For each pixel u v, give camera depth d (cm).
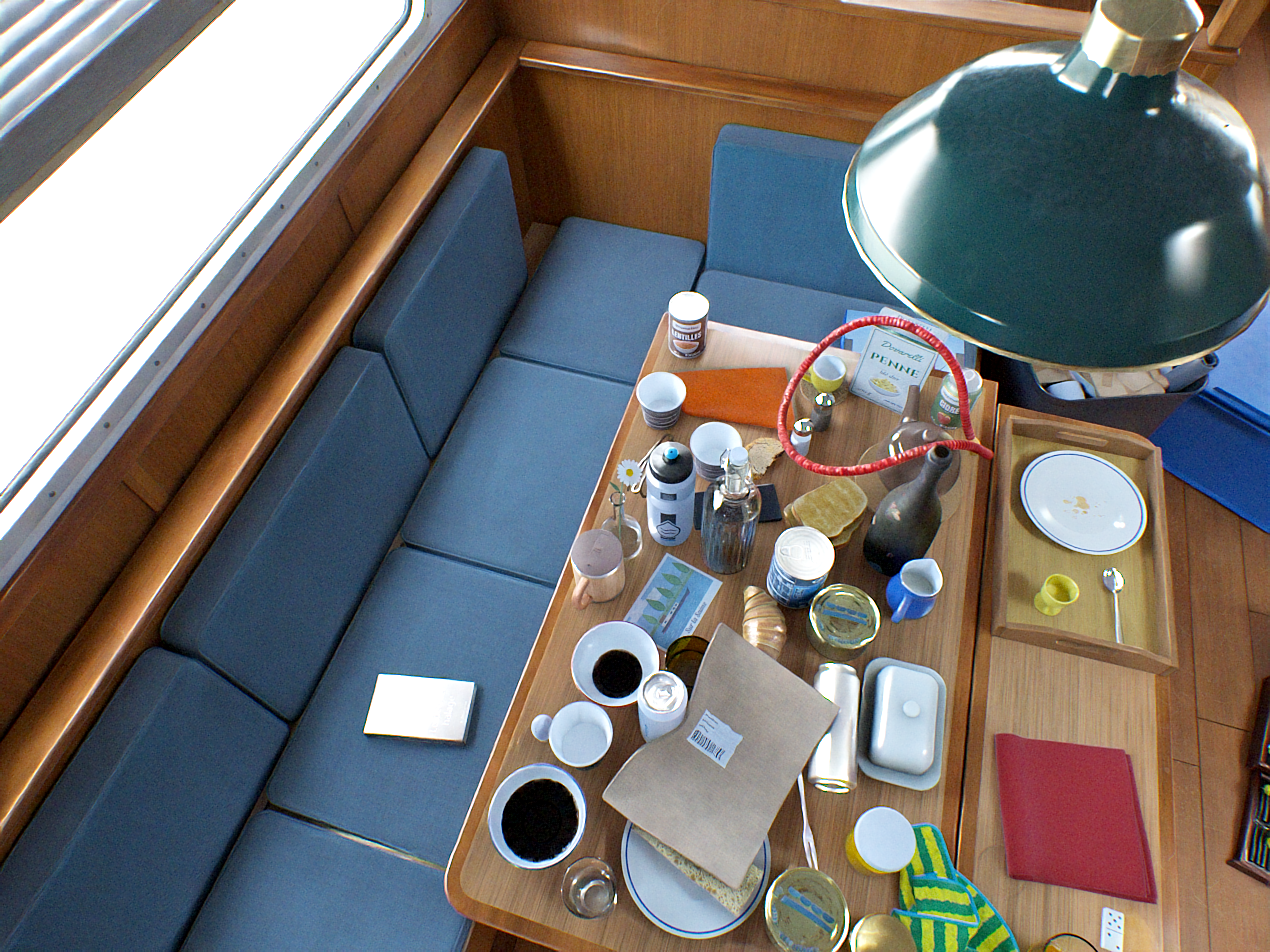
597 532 127.8
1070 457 143.1
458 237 173.1
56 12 86.7
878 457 137.7
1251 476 212.8
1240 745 189.4
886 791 116.5
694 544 138.4
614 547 126.3
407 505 179.9
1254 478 212.5
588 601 129.3
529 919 108.9
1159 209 50.0
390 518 172.2
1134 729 120.4
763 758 116.6
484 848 113.7
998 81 55.6
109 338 118.6
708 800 113.0
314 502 143.2
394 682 151.8
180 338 119.8
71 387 113.8
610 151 205.3
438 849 139.5
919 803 115.5
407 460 174.3
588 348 198.9
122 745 114.6
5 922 103.0
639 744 120.8
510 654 157.2
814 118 181.6
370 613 163.1
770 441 148.1
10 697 106.8
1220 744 189.6
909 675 119.3
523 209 224.4
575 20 184.4
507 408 189.2
